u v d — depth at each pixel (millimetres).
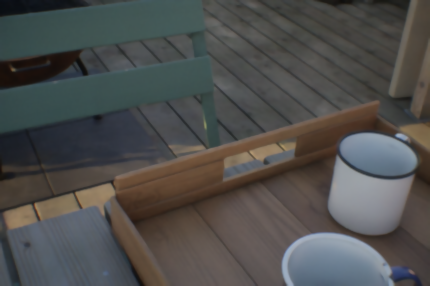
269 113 2232
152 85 880
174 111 2226
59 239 554
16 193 1735
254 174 630
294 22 3082
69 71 2458
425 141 2110
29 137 2001
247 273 522
